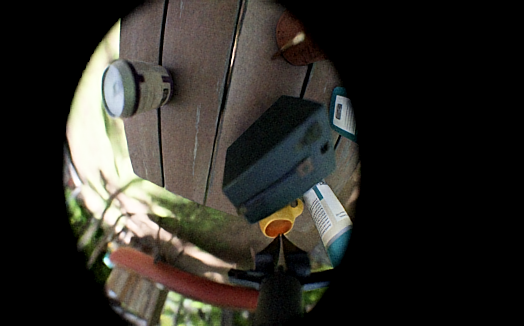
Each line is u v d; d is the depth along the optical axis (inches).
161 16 4.83
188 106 7.89
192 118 8.28
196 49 5.91
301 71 5.06
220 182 10.70
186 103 7.80
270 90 6.25
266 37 4.74
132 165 12.33
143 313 67.32
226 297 47.66
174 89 7.43
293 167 3.98
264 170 4.35
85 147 61.96
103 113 42.71
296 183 4.28
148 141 10.10
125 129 9.95
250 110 7.19
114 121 44.06
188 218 67.31
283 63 5.22
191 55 6.14
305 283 3.21
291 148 3.66
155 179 12.50
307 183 4.15
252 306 44.93
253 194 5.05
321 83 4.87
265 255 4.88
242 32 4.93
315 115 2.86
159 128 9.43
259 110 7.04
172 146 9.84
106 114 42.74
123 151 52.30
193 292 47.56
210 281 55.02
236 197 5.34
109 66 2.88
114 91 3.49
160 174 11.90
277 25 3.93
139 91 4.10
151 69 4.72
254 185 4.79
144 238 113.96
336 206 4.78
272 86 6.10
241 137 7.64
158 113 8.66
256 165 4.32
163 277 50.53
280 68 5.43
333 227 4.34
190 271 138.86
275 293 3.00
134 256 56.72
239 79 6.40
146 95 4.67
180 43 5.80
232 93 6.91
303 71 5.01
